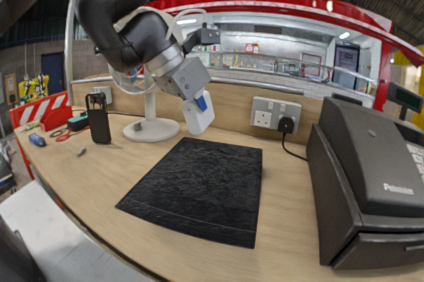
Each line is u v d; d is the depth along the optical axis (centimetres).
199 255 19.3
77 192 26.0
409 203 10.6
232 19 367.8
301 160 43.9
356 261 12.6
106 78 72.9
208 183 33.1
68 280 9.9
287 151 47.4
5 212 12.4
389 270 11.5
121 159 39.0
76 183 28.2
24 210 15.3
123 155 40.8
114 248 18.6
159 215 24.6
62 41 339.4
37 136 40.3
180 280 15.7
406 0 175.7
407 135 19.1
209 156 42.8
